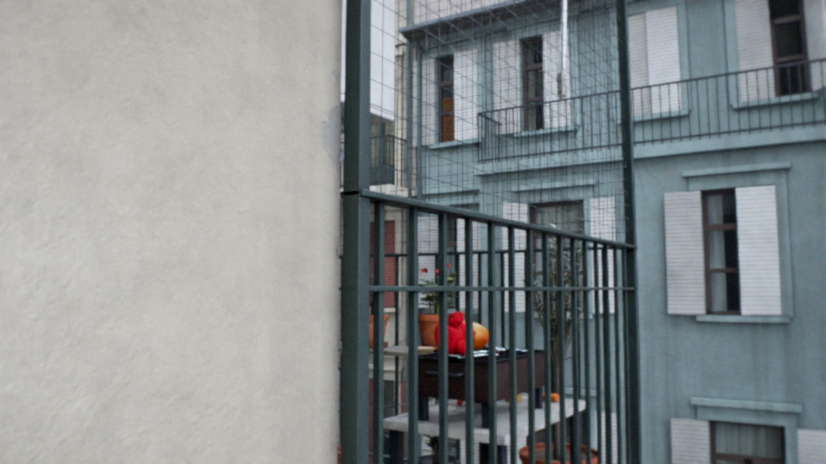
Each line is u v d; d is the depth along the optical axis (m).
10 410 0.656
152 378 0.797
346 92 1.129
